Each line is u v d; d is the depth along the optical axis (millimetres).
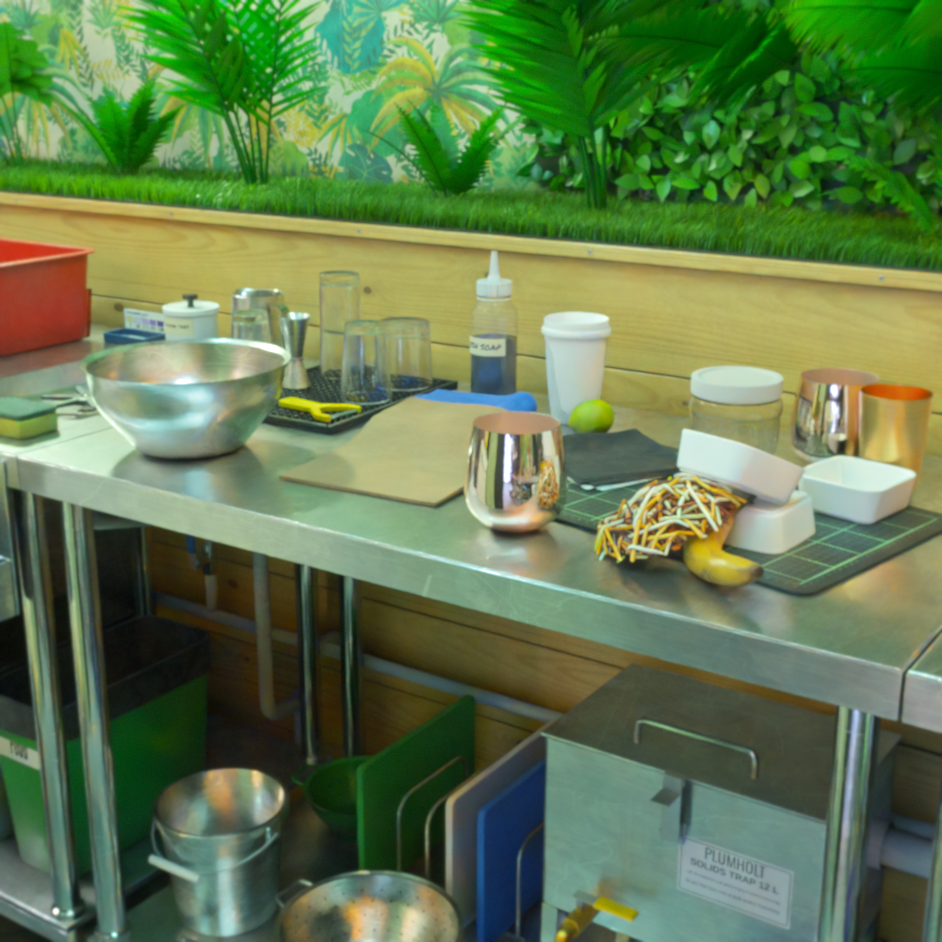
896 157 1902
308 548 1431
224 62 2280
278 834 1855
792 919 1443
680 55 1873
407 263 2067
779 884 1441
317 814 2083
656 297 1847
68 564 1711
